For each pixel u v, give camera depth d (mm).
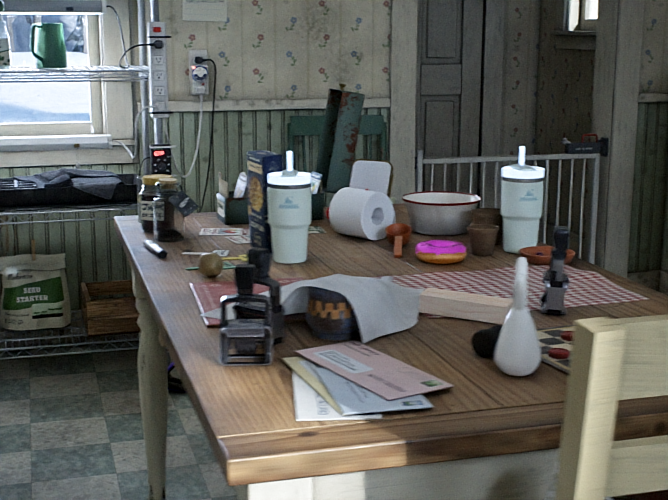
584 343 997
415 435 1256
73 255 4063
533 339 1459
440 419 1307
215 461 3041
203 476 2940
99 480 2913
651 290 1946
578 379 1011
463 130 5784
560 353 1529
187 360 1534
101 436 3224
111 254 4102
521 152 2245
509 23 5762
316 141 4235
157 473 2732
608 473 1050
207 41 4045
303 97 4192
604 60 4611
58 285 3768
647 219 4725
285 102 4153
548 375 1472
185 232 2481
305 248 2168
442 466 1351
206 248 2304
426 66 5653
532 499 1399
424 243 2179
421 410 1337
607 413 1013
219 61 4073
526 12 5776
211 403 1360
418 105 5684
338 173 2632
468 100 5757
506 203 2239
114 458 3061
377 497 1335
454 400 1373
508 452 1283
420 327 1705
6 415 3396
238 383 1436
